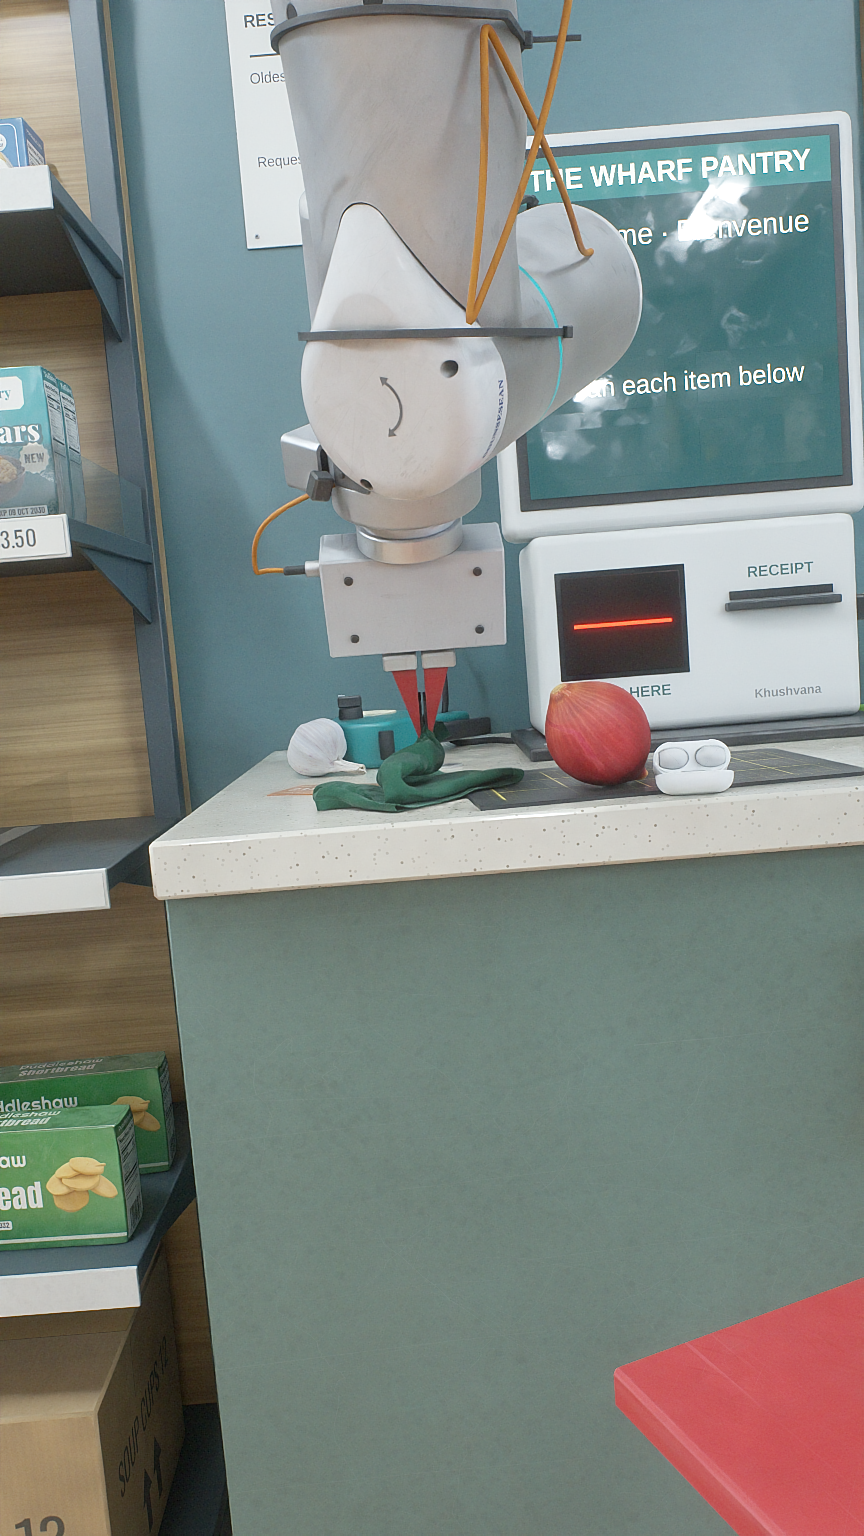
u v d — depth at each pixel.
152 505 1.282
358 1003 0.777
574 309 0.588
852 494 1.085
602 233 0.631
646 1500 0.818
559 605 1.074
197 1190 0.791
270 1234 0.795
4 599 1.305
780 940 0.774
